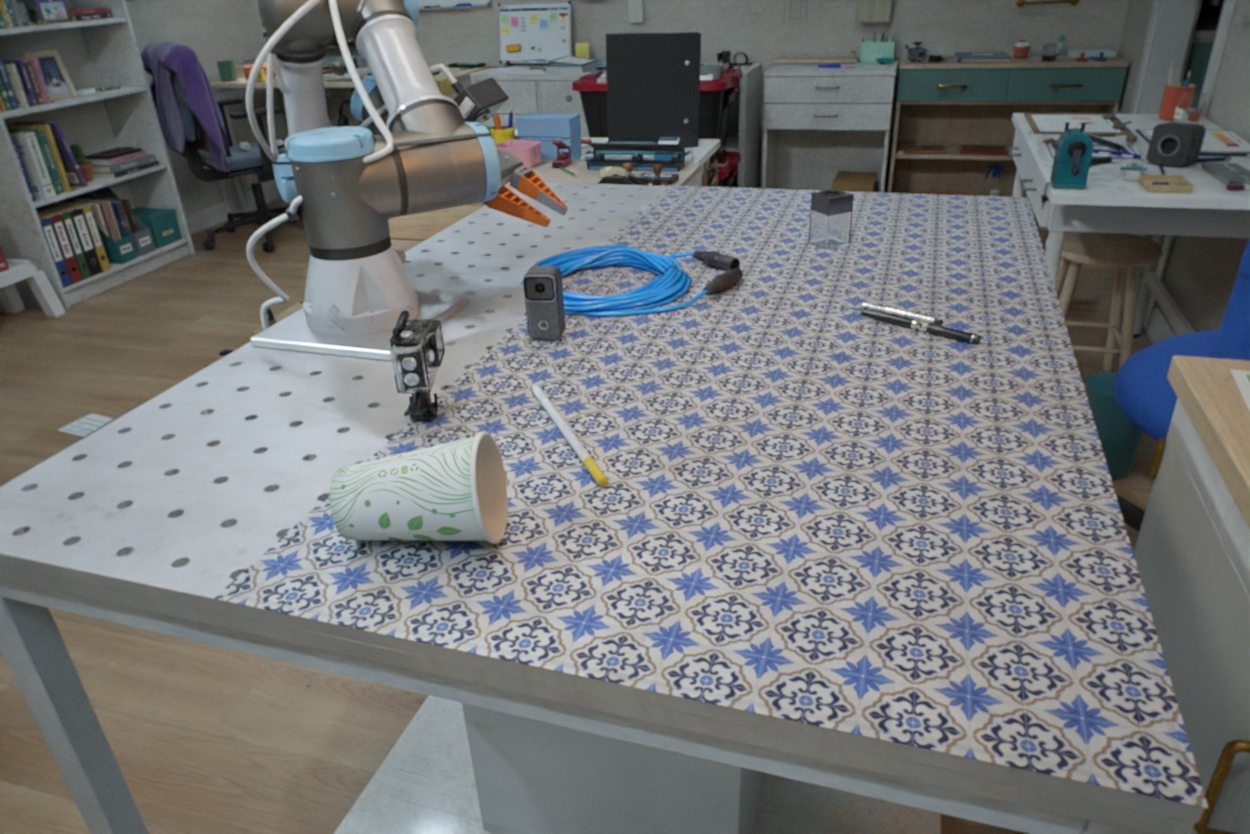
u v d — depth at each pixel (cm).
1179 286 285.9
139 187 438.4
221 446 78.3
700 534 63.4
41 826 149.6
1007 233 123.7
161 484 72.9
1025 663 50.8
